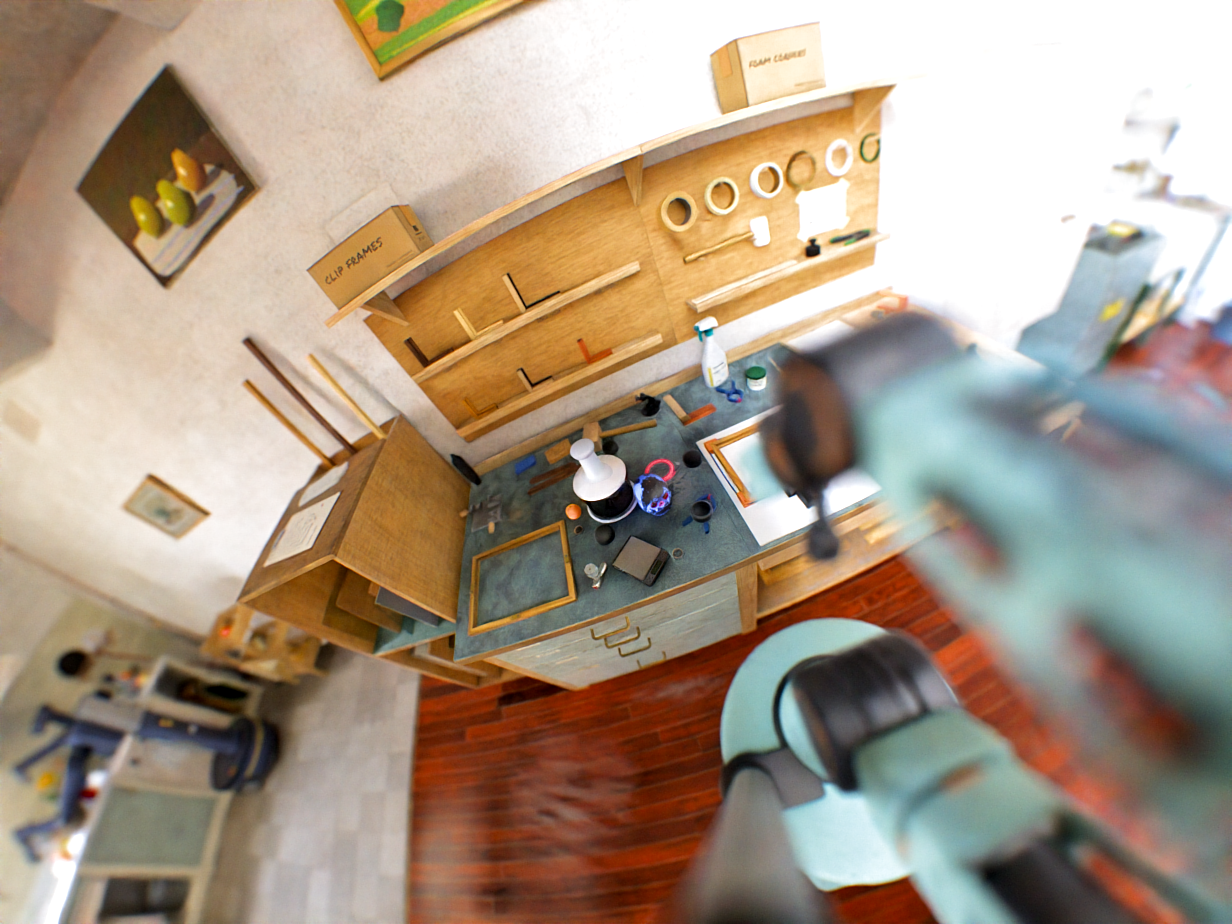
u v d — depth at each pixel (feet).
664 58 2.109
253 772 5.072
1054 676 0.176
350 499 2.749
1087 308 3.107
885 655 0.813
